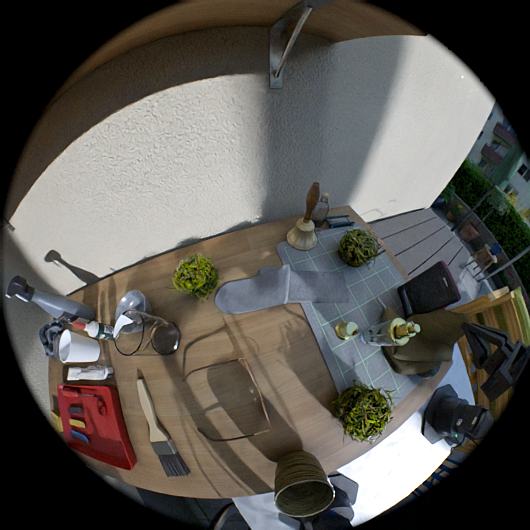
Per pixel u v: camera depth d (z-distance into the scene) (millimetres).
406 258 532
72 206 142
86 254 237
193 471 95
